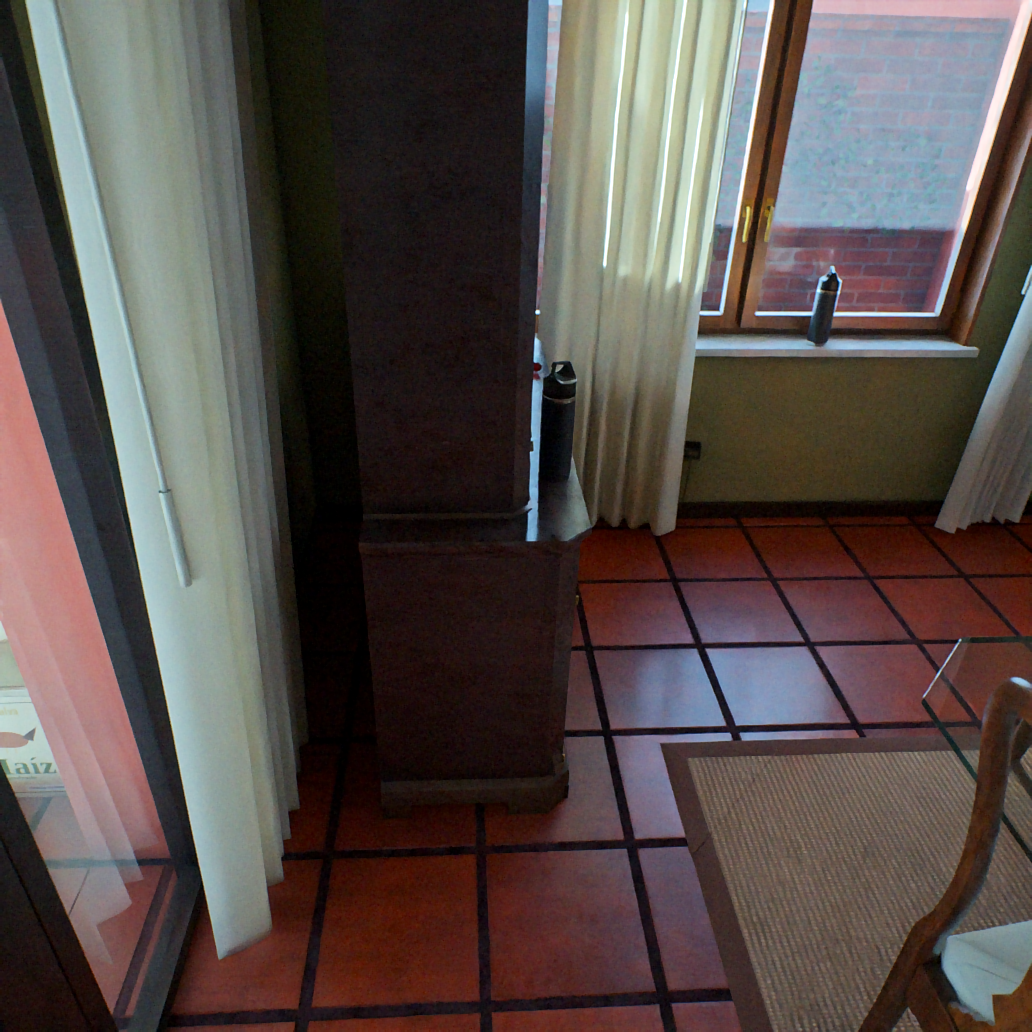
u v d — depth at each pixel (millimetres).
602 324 2708
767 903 1802
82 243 937
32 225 1087
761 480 3187
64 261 1138
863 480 3214
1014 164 2658
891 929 1757
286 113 2423
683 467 3136
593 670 2462
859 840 1950
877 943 1729
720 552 3038
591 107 2361
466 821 1977
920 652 2566
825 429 3085
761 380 2964
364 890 1812
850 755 2182
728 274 2851
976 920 1779
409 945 1706
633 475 2999
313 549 2962
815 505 3245
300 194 2543
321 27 2314
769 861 1895
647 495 3059
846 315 2951
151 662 1490
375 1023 1571
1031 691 879
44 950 1067
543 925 1751
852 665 2505
